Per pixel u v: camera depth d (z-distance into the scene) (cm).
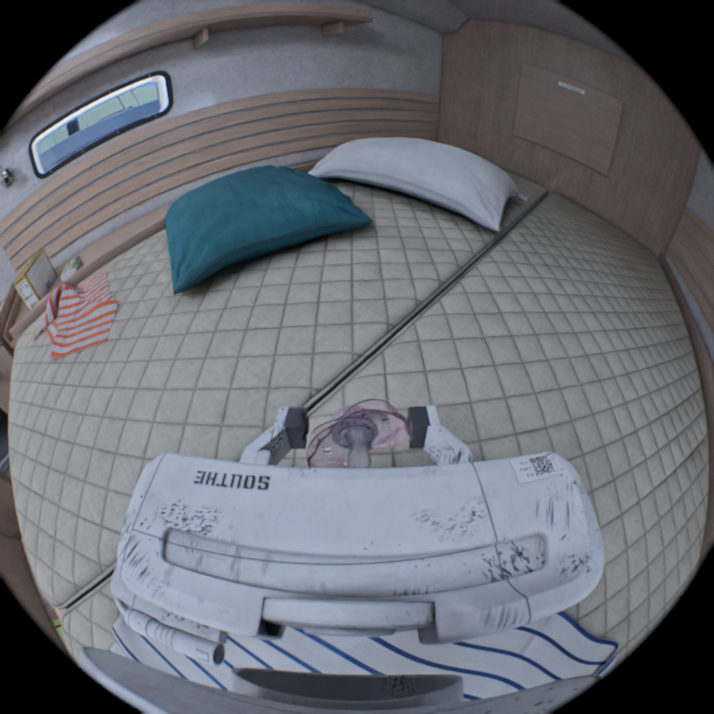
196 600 6.2
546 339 37.4
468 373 34.1
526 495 9.1
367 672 13.6
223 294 44.4
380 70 81.2
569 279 48.1
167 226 47.5
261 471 11.1
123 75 37.7
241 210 43.4
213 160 81.9
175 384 33.6
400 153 59.9
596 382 32.2
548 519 8.0
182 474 10.7
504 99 81.6
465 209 56.9
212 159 81.4
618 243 67.5
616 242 67.2
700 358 33.0
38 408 29.4
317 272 47.3
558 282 47.0
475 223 61.4
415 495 9.9
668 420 26.0
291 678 6.2
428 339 37.7
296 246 53.0
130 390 32.8
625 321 40.8
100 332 40.0
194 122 67.1
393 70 82.9
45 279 53.4
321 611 5.5
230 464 11.4
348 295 43.5
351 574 7.7
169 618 6.1
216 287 45.8
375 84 86.2
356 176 68.4
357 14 47.9
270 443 13.7
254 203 45.3
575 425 28.6
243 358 36.3
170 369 35.1
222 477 10.8
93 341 38.7
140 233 62.7
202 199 43.8
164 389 33.2
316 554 8.2
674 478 19.9
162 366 35.2
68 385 32.8
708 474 17.1
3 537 39.7
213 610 6.0
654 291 49.7
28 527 16.6
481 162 57.9
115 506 22.6
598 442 26.5
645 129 40.5
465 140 111.3
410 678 6.0
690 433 23.3
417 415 14.8
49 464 24.0
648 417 27.4
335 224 50.2
